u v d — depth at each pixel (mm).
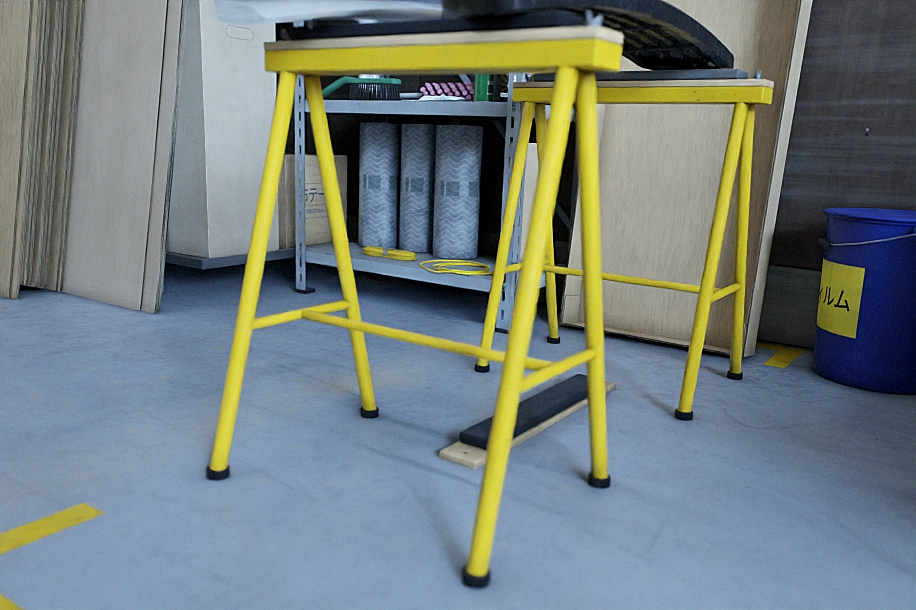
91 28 2302
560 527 1057
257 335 1979
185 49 2229
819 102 1964
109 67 2255
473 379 1689
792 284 2064
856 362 1730
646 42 1439
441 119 2607
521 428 1342
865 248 1682
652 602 895
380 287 2666
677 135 2083
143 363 1710
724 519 1101
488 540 908
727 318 2018
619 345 2025
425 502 1113
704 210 2046
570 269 1775
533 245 904
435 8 1184
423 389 1608
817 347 1835
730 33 2005
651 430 1431
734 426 1470
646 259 2134
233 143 2323
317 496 1118
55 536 988
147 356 1763
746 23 1983
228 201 2339
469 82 2508
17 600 856
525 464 1257
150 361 1726
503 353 1050
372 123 2515
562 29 898
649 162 2126
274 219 2497
